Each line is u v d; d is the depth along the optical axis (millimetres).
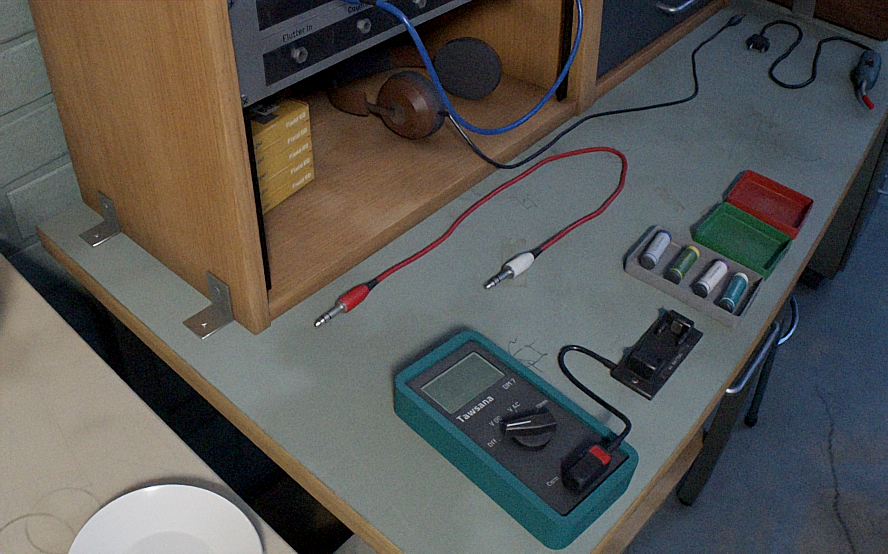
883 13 874
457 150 797
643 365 536
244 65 544
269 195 758
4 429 587
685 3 885
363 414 579
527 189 759
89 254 797
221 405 635
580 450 479
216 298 687
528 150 813
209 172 591
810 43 926
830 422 1320
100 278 763
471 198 763
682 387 532
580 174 764
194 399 1167
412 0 615
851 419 1307
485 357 560
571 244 683
